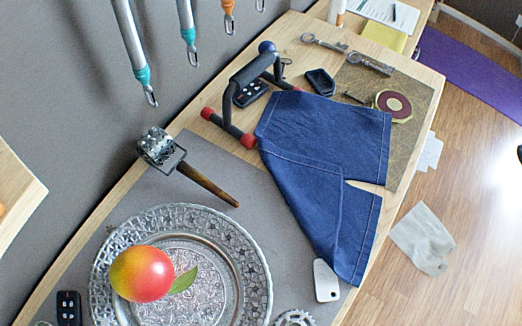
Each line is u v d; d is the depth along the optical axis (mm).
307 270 572
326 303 541
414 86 797
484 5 2211
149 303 539
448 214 1550
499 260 1398
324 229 599
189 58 638
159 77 653
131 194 650
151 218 624
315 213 616
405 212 1565
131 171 678
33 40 357
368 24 1037
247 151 699
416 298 1344
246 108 757
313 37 879
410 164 679
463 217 1537
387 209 628
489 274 1366
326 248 570
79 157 554
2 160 267
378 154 687
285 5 968
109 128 594
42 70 398
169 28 600
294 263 579
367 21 1046
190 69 732
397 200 637
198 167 680
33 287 554
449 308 1303
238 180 664
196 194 650
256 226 616
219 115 748
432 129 1826
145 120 682
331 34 899
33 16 335
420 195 1610
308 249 592
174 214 607
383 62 842
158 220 604
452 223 1524
